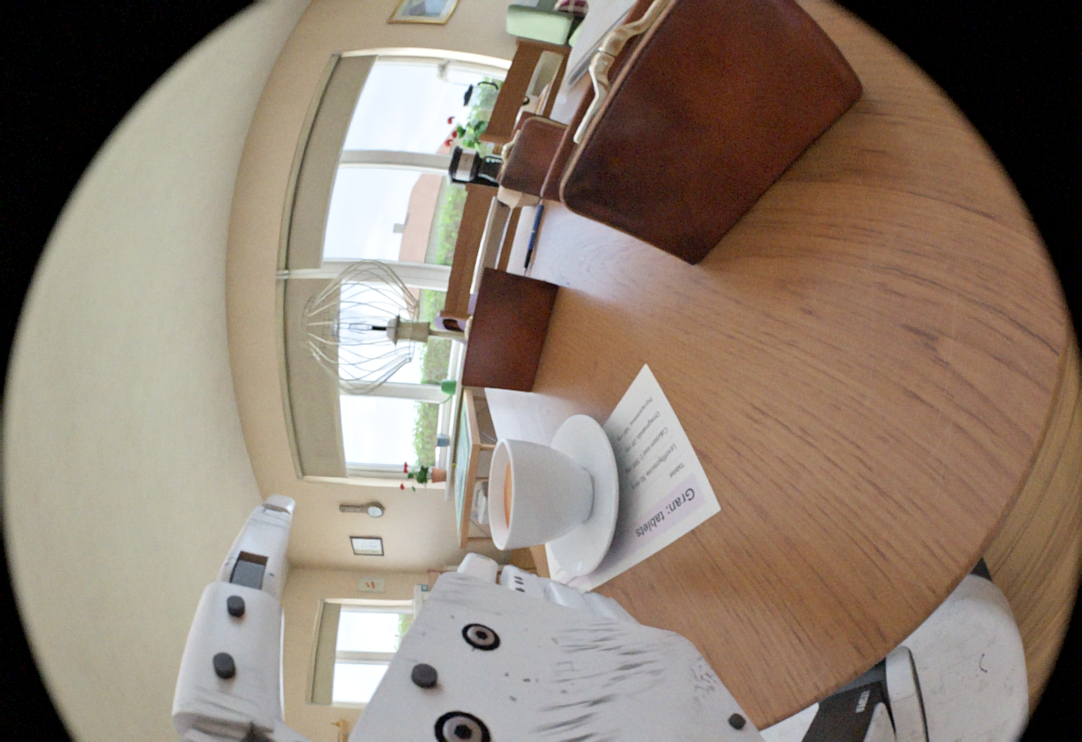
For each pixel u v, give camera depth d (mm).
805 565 83
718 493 126
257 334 1372
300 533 2344
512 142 246
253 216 933
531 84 876
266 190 873
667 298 157
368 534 2578
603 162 83
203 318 981
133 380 540
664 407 162
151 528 710
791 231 79
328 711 1609
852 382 69
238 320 1260
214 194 618
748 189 83
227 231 892
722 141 65
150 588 629
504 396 538
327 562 2635
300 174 935
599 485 211
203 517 1194
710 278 126
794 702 71
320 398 1819
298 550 2445
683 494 147
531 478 184
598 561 190
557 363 313
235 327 1273
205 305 963
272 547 60
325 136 838
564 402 292
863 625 57
